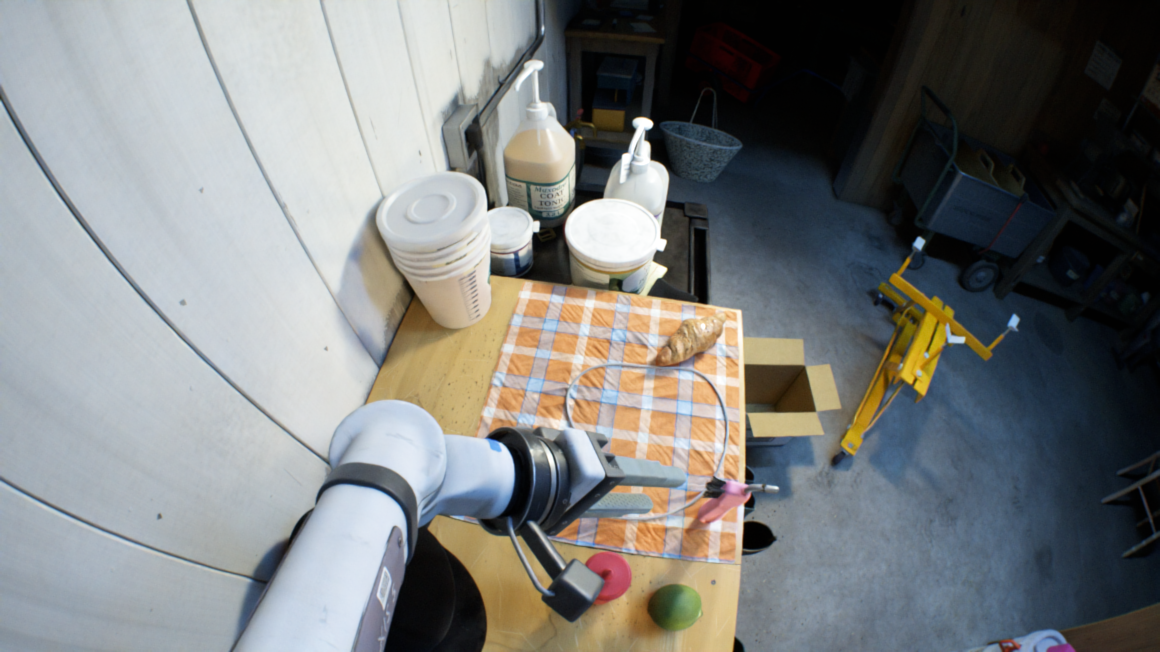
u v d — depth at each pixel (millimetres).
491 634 514
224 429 403
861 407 1534
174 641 292
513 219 928
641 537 588
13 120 120
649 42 1684
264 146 400
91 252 221
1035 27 1096
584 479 266
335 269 587
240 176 376
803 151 2748
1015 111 1518
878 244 2213
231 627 387
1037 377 1663
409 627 420
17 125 124
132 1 179
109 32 172
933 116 1787
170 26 229
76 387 217
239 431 428
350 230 606
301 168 472
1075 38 981
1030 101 1421
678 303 825
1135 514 1065
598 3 1874
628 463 323
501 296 841
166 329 315
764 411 1647
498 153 1209
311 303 543
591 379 736
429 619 446
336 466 193
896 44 1586
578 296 837
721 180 2500
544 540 240
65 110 161
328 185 533
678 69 3498
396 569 149
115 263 249
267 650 82
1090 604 910
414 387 731
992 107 1576
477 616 515
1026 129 1558
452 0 726
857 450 1535
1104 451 1339
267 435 478
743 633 1194
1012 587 1098
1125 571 914
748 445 1548
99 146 204
